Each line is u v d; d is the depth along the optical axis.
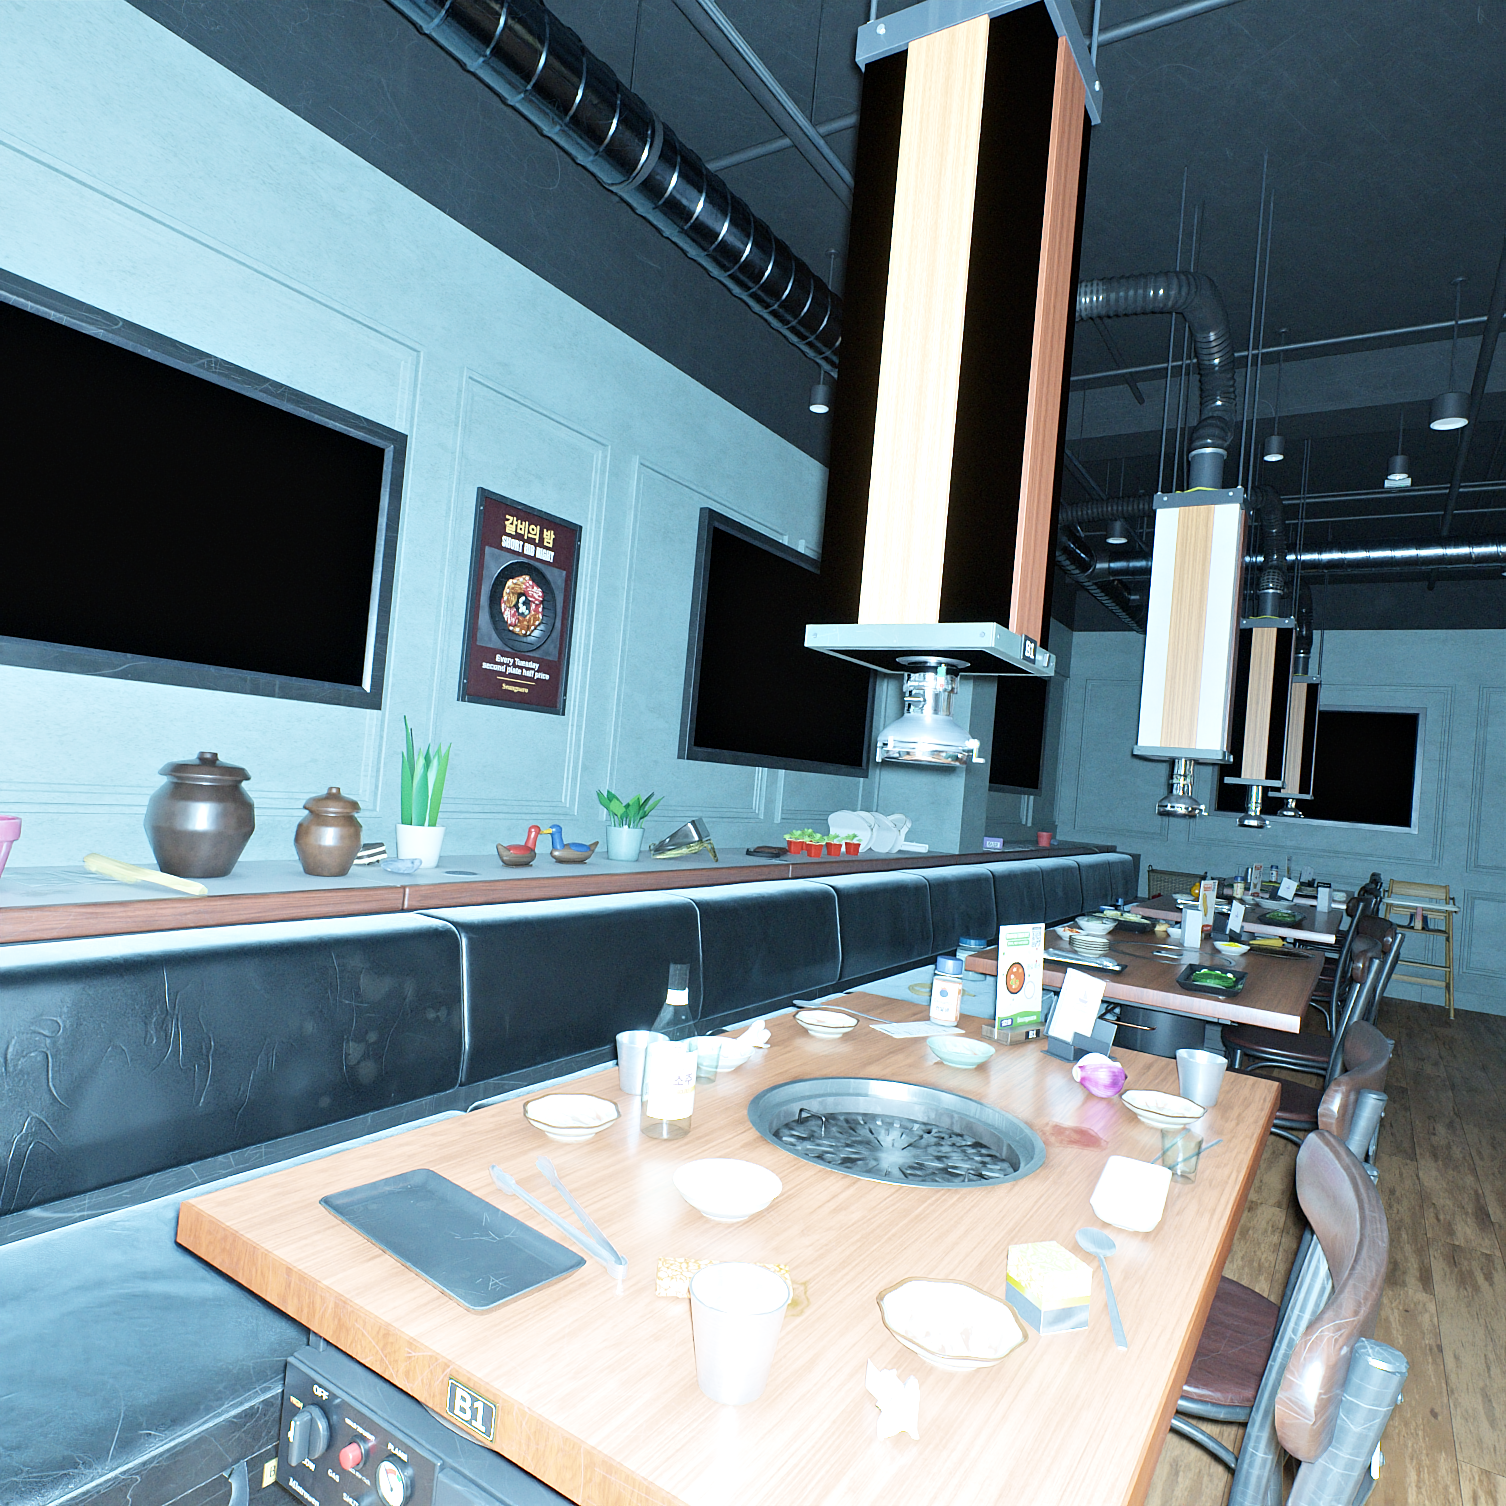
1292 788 6.655
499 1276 0.833
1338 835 7.292
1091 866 6.600
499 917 2.170
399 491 2.562
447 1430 0.840
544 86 2.106
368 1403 0.866
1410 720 7.037
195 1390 1.071
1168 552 3.102
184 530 2.129
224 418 2.186
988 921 4.756
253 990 1.655
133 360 2.022
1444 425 3.682
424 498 2.732
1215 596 3.018
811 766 4.521
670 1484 0.617
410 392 2.656
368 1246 0.875
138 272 2.083
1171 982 2.608
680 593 3.745
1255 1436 0.906
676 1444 0.654
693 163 2.487
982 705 5.252
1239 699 4.930
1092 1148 1.291
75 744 2.040
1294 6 2.495
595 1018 2.357
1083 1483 0.652
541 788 3.187
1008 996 1.835
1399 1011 6.507
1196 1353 1.328
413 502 2.702
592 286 3.237
